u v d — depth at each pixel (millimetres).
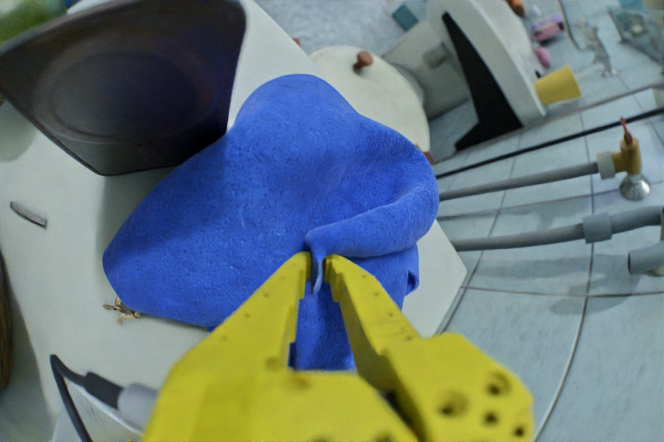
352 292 75
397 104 444
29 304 57
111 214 91
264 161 88
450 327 248
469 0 310
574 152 272
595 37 235
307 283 98
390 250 104
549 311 169
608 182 187
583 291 150
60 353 63
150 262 80
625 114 192
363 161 116
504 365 167
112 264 78
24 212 59
